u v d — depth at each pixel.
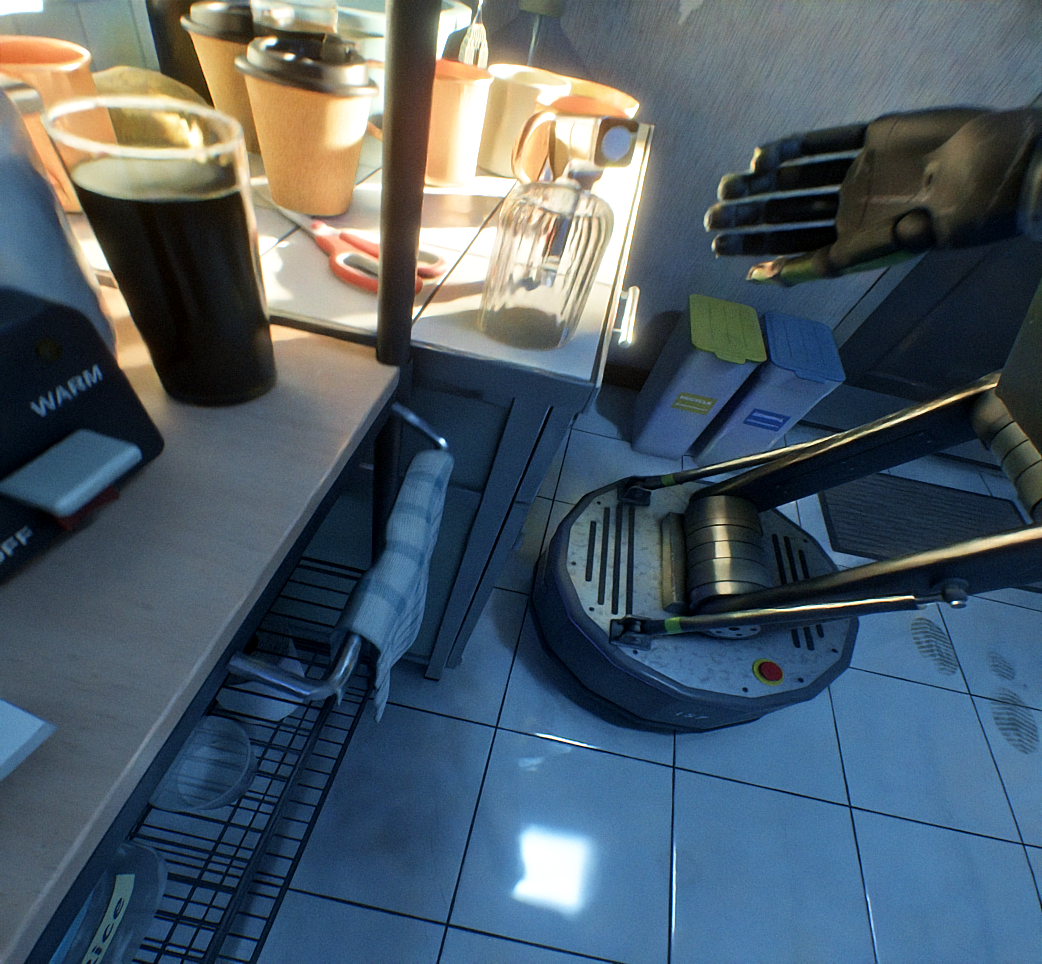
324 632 0.907
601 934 0.777
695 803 0.916
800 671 0.851
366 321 0.365
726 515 0.904
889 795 0.976
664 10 0.991
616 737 0.971
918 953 0.818
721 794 0.933
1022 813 0.991
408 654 0.908
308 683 0.245
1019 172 0.232
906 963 0.807
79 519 0.197
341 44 0.401
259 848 0.429
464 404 0.414
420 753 0.902
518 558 1.202
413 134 0.229
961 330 1.371
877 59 0.991
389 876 0.784
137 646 0.200
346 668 0.260
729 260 1.336
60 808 0.164
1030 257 1.209
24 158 0.173
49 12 0.469
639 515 1.023
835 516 1.450
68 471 0.173
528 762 0.919
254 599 0.230
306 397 0.306
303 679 0.245
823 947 0.807
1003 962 0.822
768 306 1.413
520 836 0.844
